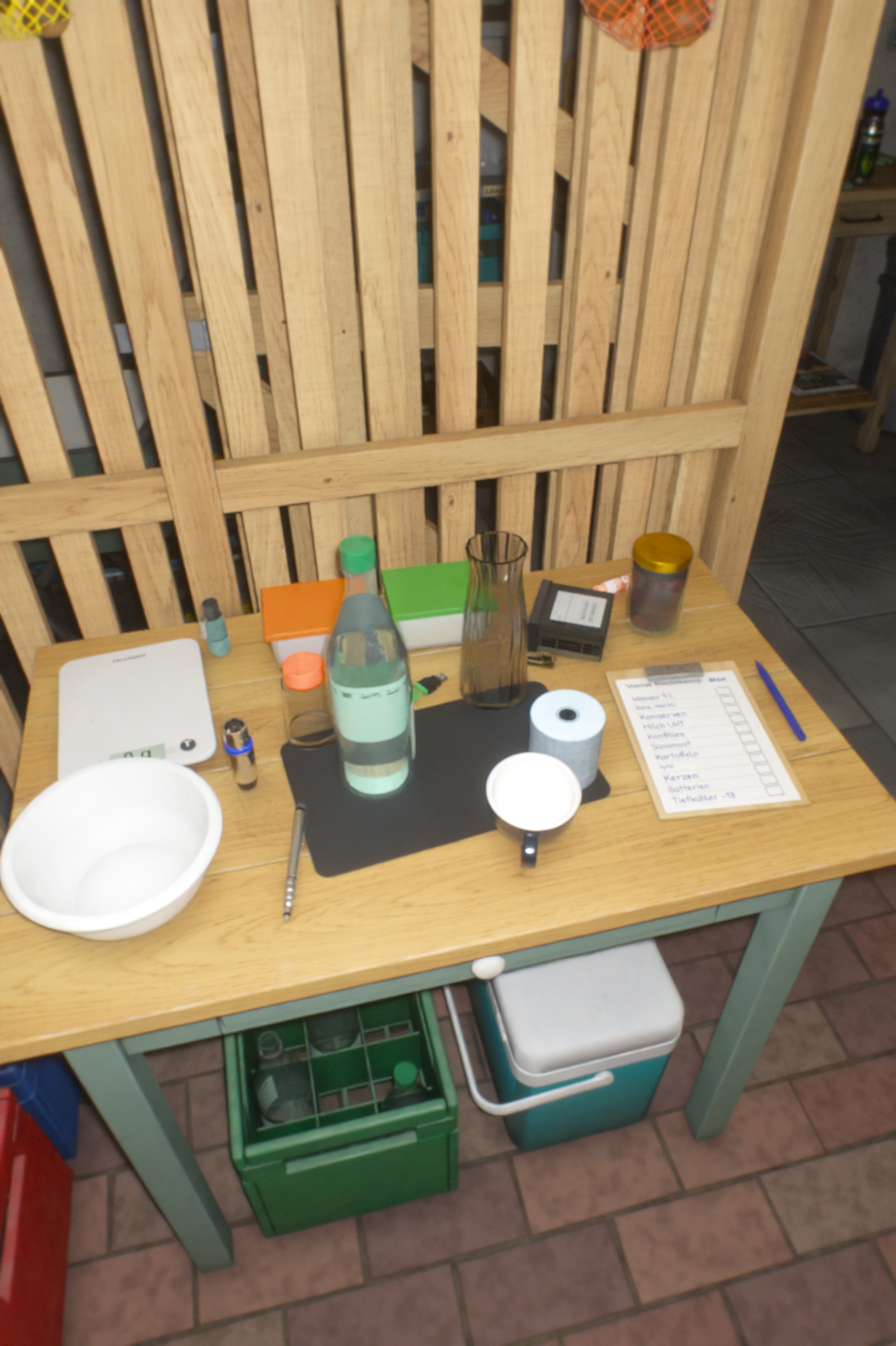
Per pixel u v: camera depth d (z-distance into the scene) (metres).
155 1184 1.093
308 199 0.947
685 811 0.948
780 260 1.087
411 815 0.950
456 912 0.863
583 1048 1.242
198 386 1.026
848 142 1.014
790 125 1.023
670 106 0.975
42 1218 1.254
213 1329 1.273
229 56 0.982
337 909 0.866
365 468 1.136
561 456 1.192
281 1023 1.512
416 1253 1.344
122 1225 1.374
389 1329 1.271
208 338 1.176
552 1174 1.426
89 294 0.956
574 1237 1.358
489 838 0.929
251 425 1.092
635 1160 1.440
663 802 0.957
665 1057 1.326
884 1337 1.256
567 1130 1.427
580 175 1.084
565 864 0.904
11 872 0.797
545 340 1.237
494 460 1.172
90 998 0.798
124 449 1.074
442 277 1.033
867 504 2.945
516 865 0.903
